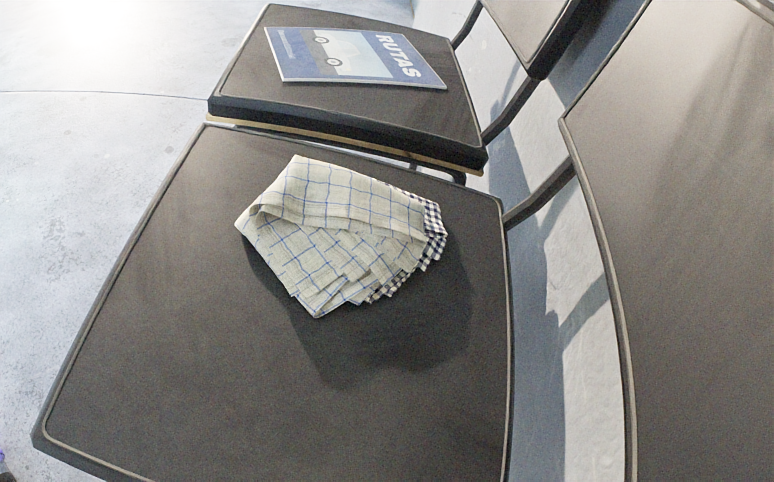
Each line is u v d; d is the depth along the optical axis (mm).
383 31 622
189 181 409
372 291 332
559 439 322
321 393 302
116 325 328
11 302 881
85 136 1178
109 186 1061
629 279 183
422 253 356
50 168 1107
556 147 408
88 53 1485
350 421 291
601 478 244
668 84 147
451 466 272
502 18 396
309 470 274
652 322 157
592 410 284
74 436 283
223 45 1479
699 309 123
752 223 89
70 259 941
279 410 296
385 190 359
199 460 277
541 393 376
